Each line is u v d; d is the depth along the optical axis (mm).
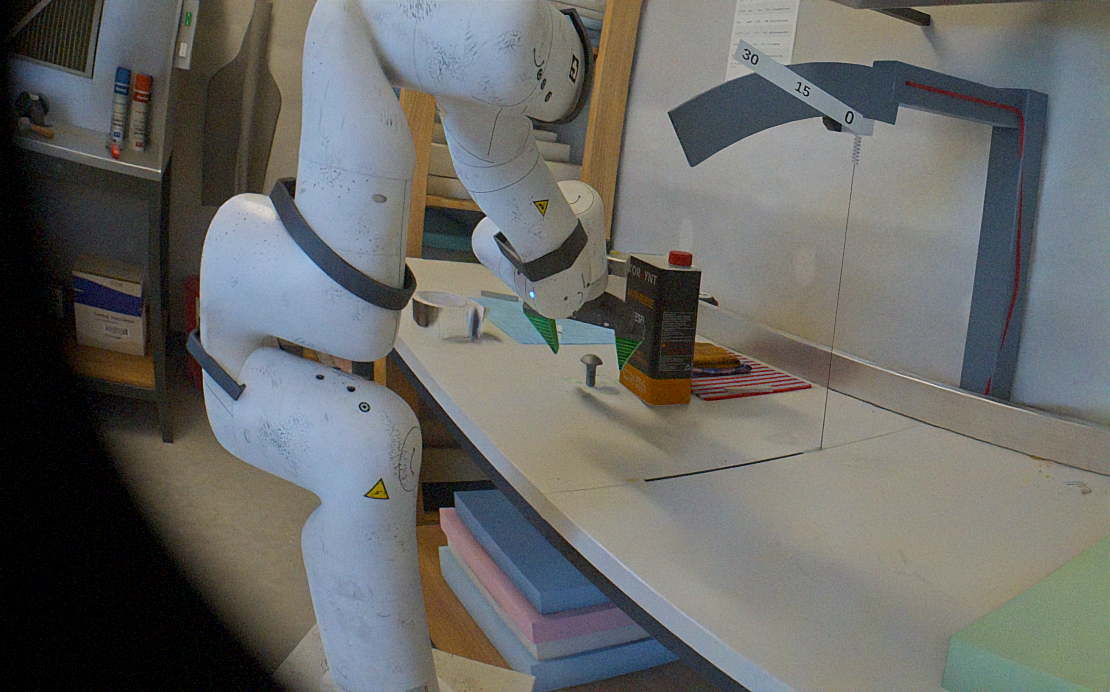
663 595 485
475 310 1082
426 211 2700
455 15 466
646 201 1940
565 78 570
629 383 989
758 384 1127
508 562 1048
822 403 1092
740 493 720
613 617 1045
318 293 372
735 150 1749
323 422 359
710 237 1752
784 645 445
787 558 591
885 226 1443
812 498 737
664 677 1060
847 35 1596
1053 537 683
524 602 982
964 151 1367
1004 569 607
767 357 1268
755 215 1669
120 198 1810
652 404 945
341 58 410
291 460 342
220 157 2180
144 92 1639
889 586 561
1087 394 1127
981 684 393
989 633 422
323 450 350
